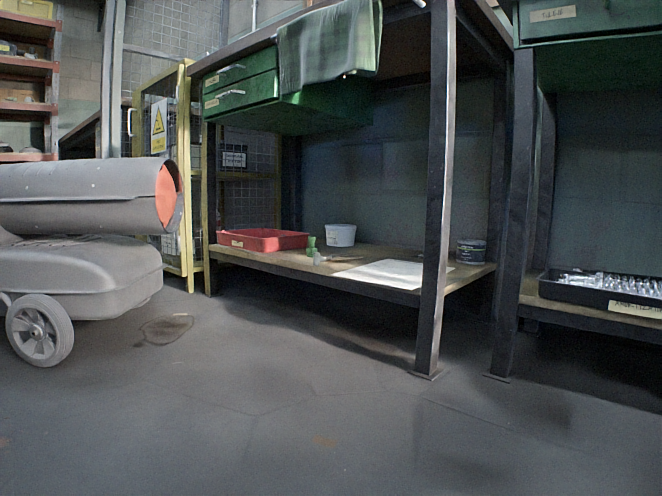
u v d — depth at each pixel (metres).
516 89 0.655
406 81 1.185
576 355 0.847
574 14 0.543
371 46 0.644
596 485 0.417
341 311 1.209
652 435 0.503
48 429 0.515
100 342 0.880
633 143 0.813
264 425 0.589
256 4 1.711
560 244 0.980
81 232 0.859
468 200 1.156
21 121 2.624
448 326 1.076
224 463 0.491
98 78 3.059
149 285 0.970
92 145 2.928
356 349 0.909
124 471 0.452
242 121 1.240
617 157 0.847
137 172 0.801
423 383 0.738
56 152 2.525
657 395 0.623
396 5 0.706
